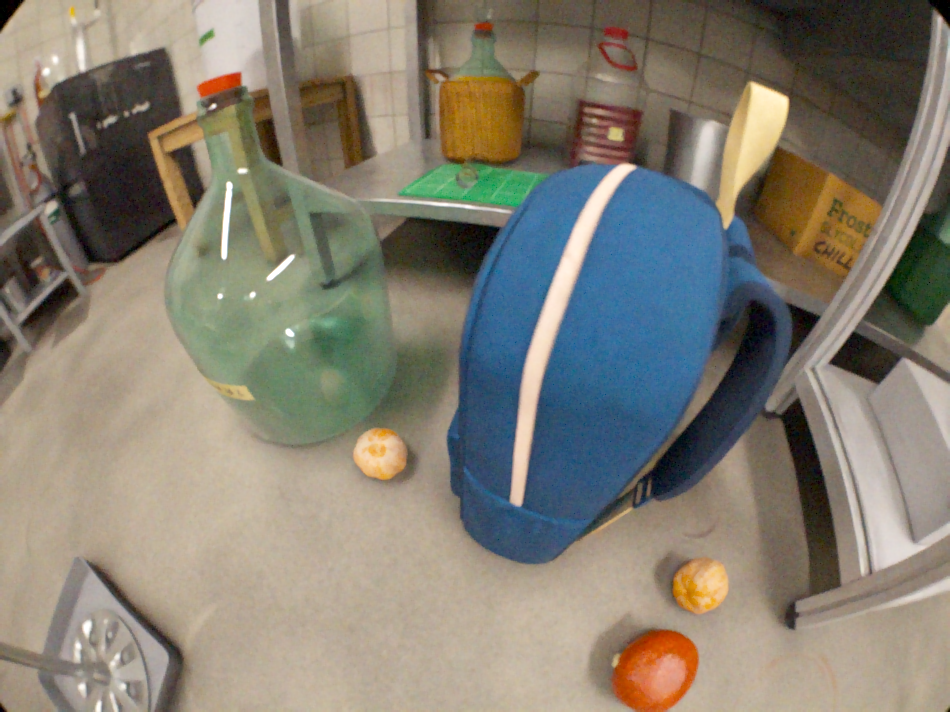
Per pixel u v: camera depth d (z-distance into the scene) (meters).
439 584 0.333
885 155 0.408
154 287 0.768
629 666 0.226
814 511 0.353
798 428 0.466
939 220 0.361
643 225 0.141
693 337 0.127
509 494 0.226
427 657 0.275
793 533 0.337
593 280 0.139
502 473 0.213
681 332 0.128
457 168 0.639
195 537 0.332
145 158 0.868
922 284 0.354
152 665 0.192
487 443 0.201
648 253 0.136
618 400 0.139
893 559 0.157
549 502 0.207
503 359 0.159
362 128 0.956
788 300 0.409
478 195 0.516
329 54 0.760
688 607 0.273
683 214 0.143
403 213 0.524
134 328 0.632
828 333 0.333
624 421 0.142
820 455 0.311
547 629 0.298
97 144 0.609
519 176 0.607
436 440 0.463
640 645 0.240
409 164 0.680
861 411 0.308
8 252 0.524
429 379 0.538
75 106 0.423
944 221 0.338
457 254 0.813
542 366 0.149
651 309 0.131
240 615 0.277
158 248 0.986
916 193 0.143
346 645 0.276
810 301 0.391
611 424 0.146
